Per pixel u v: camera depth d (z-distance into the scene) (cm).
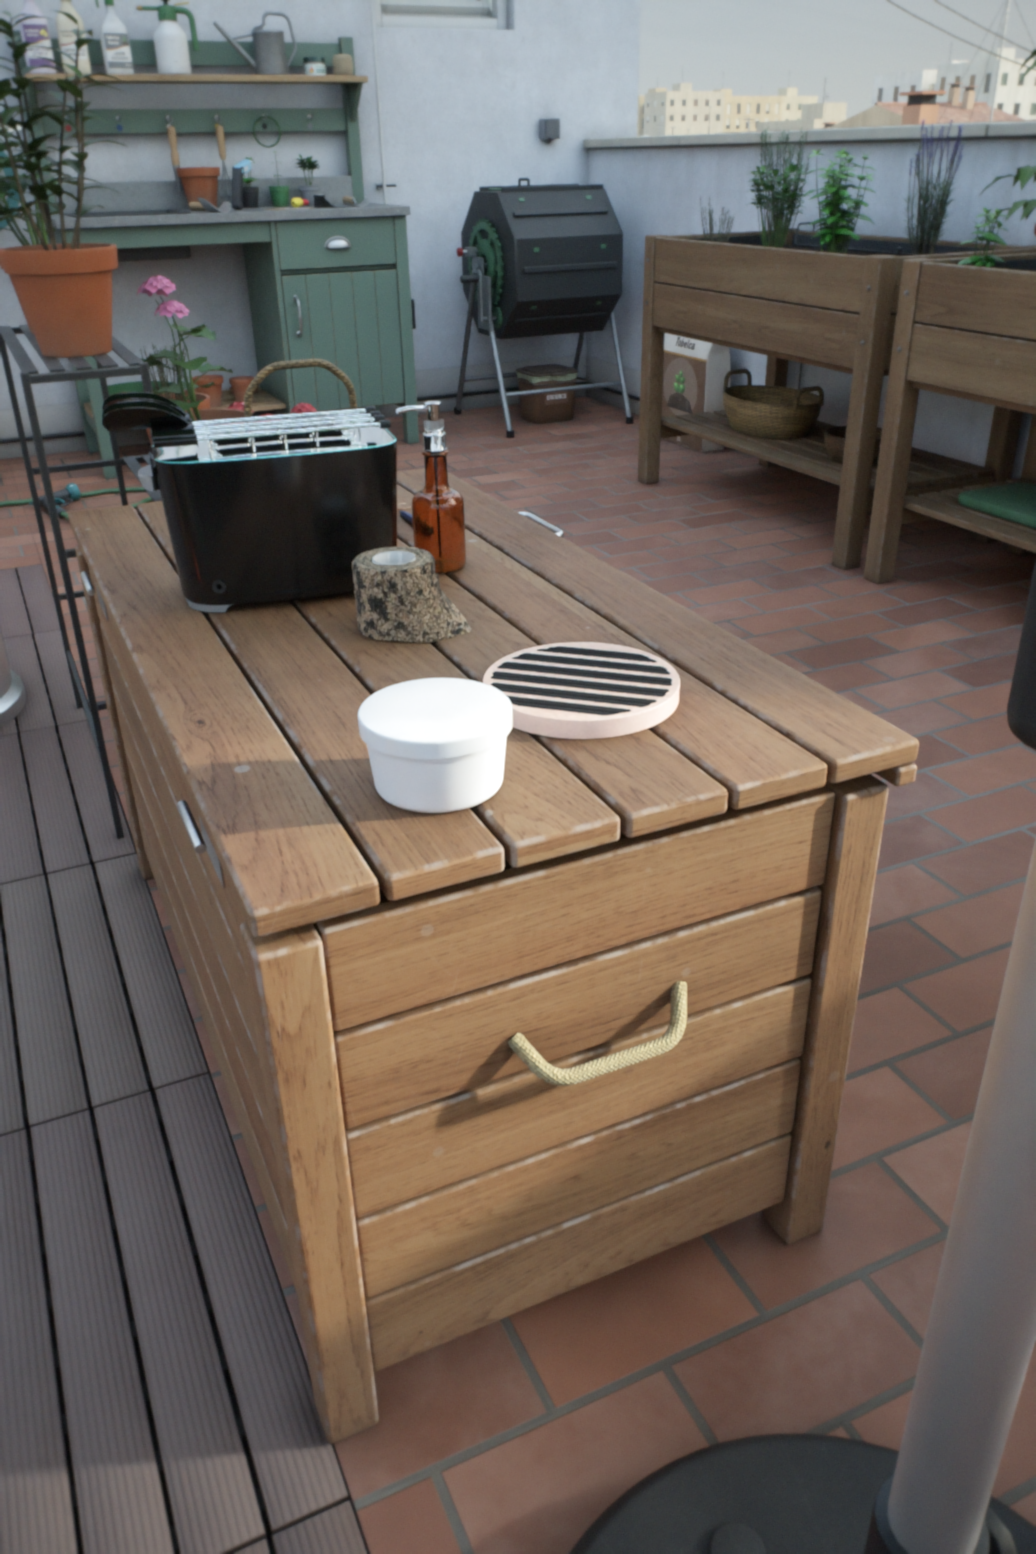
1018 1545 91.9
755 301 336.7
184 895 135.1
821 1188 123.2
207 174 432.8
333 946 84.4
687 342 448.1
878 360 300.5
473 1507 101.8
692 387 449.1
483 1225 104.3
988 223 270.0
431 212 498.6
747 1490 96.0
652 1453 105.6
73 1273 124.0
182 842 122.9
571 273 469.0
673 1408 109.4
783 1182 121.5
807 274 314.2
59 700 256.5
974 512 296.3
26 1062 153.3
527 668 109.2
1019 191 318.4
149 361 191.5
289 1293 121.3
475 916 88.8
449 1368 113.5
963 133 327.9
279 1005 83.3
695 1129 111.4
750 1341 115.4
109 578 140.9
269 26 444.9
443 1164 98.8
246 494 123.1
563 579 137.4
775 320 330.3
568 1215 108.8
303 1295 98.5
